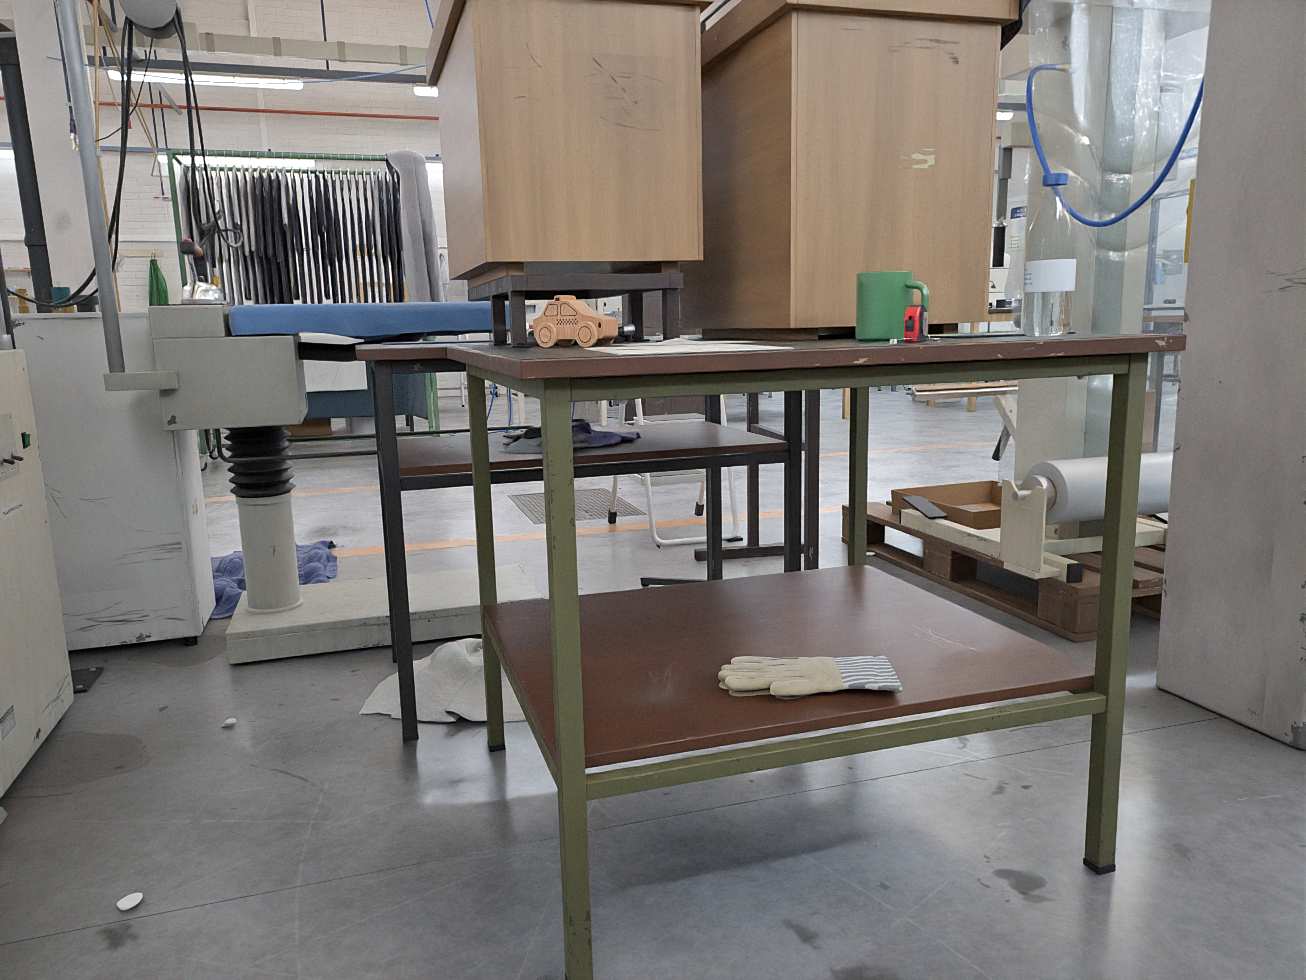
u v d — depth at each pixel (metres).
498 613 1.751
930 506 3.015
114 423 2.386
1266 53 1.742
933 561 2.954
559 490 1.068
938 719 1.296
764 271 1.560
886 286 1.319
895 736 1.264
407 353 1.764
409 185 5.796
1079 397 2.607
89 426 2.371
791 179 1.445
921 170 1.506
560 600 1.090
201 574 2.611
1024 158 12.837
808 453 2.672
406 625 1.877
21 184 7.163
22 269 9.877
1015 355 1.182
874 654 1.488
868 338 1.343
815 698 1.322
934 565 2.950
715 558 2.582
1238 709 1.899
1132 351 1.234
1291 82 1.702
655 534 3.492
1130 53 2.474
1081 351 1.211
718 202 1.727
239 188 5.669
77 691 2.228
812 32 1.416
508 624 1.684
